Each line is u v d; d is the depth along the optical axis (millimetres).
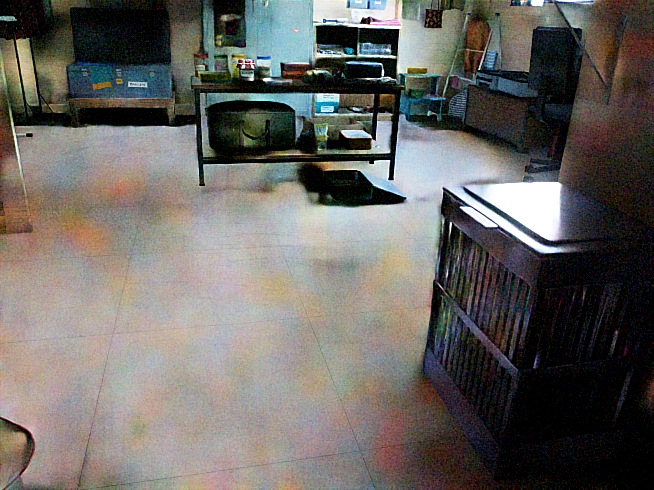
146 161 3546
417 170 3580
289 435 1281
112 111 5022
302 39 4585
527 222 1057
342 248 2330
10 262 2084
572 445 1163
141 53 4835
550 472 1201
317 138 3227
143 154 3715
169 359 1543
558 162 3423
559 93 3033
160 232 2422
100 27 4699
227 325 1723
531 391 1069
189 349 1593
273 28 4499
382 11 5230
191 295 1896
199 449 1229
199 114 2931
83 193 2891
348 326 1745
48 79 4804
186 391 1416
